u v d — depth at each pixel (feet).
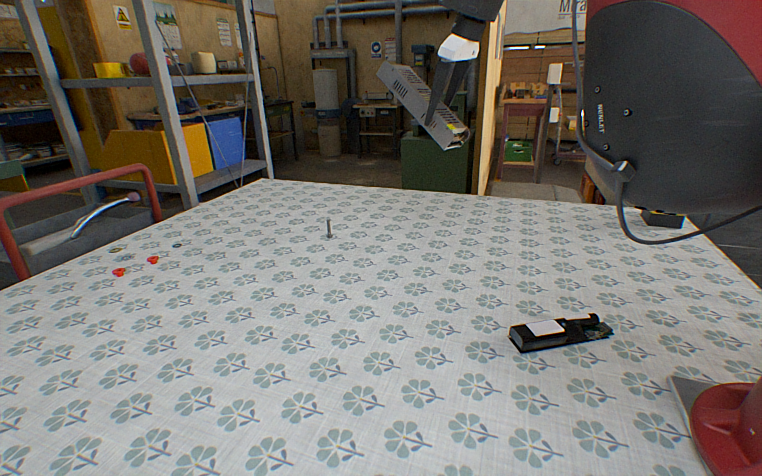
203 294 2.191
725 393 1.360
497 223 3.054
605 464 1.199
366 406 1.431
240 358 1.691
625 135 0.793
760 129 0.676
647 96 0.738
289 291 2.195
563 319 1.751
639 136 0.770
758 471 1.061
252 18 17.034
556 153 15.978
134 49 11.912
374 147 19.769
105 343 1.812
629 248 2.581
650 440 1.271
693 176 0.747
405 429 1.335
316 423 1.368
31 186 15.442
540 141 13.599
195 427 1.367
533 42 19.077
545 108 12.613
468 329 1.834
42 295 2.229
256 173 16.409
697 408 1.305
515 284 2.198
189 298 2.156
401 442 1.289
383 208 3.457
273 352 1.721
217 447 1.291
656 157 0.763
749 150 0.694
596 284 2.174
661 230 2.841
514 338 1.712
